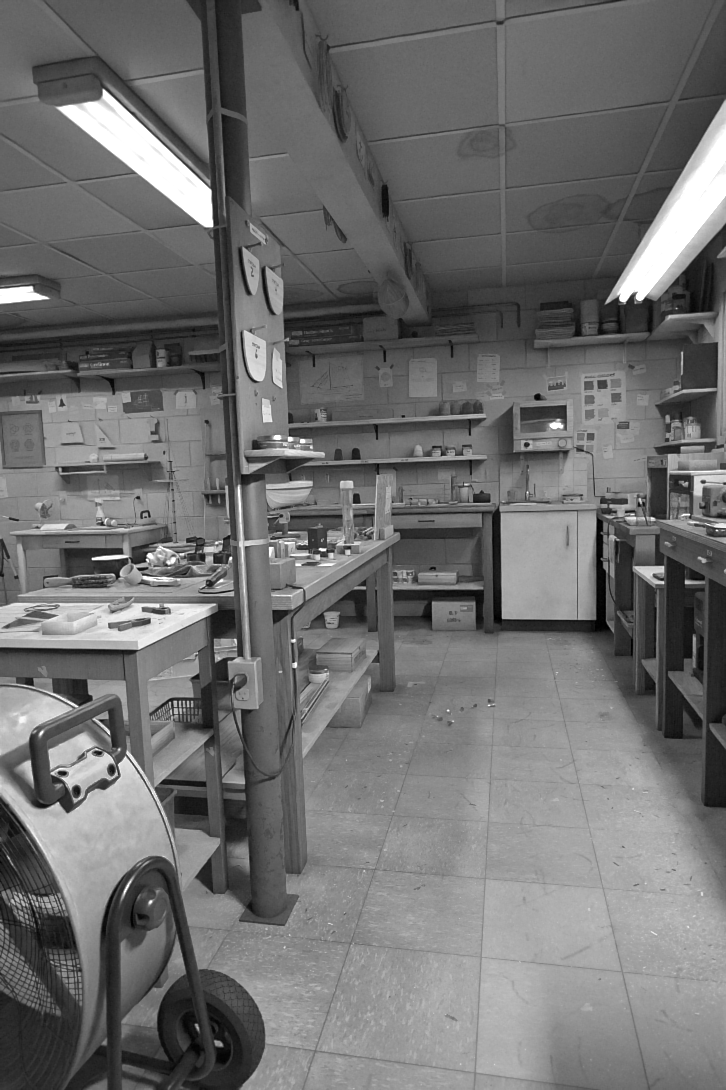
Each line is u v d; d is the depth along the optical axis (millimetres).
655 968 1494
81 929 935
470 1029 1348
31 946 1034
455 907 1727
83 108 2187
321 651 3086
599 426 4842
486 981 1473
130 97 2253
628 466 4836
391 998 1435
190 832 1829
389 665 3438
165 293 4728
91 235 3578
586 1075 1237
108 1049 950
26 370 5389
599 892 1767
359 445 5198
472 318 4930
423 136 2643
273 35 1656
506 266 4371
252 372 1483
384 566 3385
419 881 1842
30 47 2028
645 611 3300
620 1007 1389
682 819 2115
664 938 1587
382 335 4817
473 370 4971
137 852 1065
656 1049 1287
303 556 2478
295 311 5079
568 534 4419
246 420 1472
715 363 3949
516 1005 1404
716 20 2016
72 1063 956
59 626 1462
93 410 5598
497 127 2594
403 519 4629
